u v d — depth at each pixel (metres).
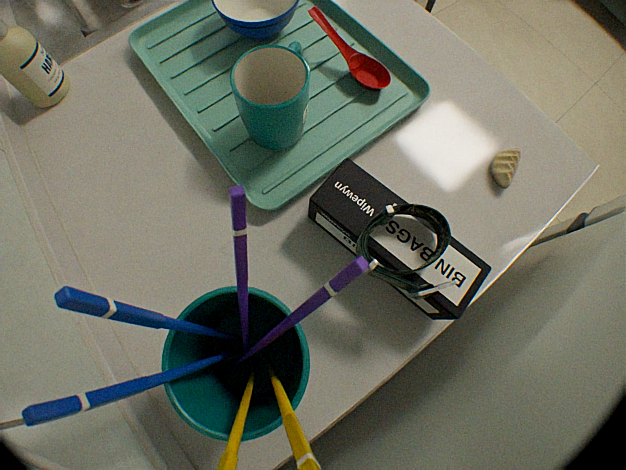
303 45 0.452
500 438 0.182
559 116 1.427
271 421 0.200
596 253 0.294
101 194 0.385
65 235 0.363
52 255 0.313
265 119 0.324
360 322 0.333
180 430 0.297
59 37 0.477
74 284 0.316
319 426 0.299
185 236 0.366
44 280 0.287
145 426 0.265
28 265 0.277
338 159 0.392
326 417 0.302
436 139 0.407
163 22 0.468
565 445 0.135
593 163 0.395
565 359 0.201
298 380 0.228
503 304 0.372
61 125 0.420
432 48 0.460
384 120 0.413
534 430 0.166
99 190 0.386
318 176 0.367
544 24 1.641
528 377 0.217
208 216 0.374
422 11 0.487
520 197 0.379
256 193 0.379
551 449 0.141
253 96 0.388
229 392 0.285
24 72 0.366
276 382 0.220
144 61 0.429
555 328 0.245
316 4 0.485
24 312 0.234
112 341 0.313
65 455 0.176
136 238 0.365
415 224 0.307
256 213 0.375
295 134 0.371
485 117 0.419
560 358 0.207
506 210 0.374
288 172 0.385
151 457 0.251
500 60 1.541
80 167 0.398
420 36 0.468
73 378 0.238
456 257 0.296
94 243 0.363
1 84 0.430
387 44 0.462
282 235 0.366
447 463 0.196
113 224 0.371
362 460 0.277
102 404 0.138
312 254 0.358
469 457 0.186
